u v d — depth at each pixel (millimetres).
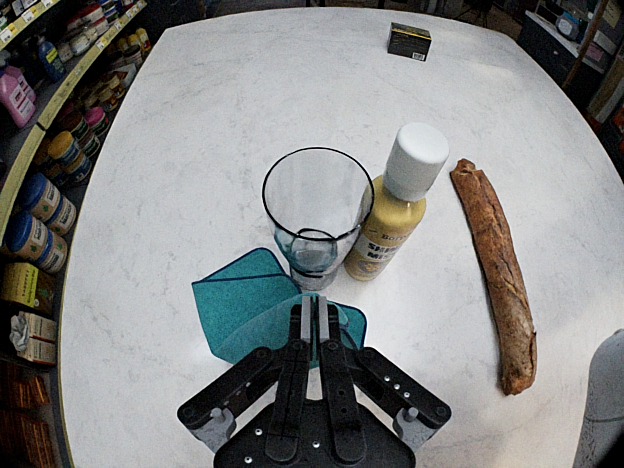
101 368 255
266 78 504
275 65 529
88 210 365
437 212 358
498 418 222
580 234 336
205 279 315
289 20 657
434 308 297
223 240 341
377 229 203
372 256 243
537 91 547
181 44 614
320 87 487
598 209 361
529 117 479
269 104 463
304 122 439
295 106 459
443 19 732
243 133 429
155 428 227
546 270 310
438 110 463
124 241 340
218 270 320
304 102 464
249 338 226
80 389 236
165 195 374
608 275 292
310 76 505
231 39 605
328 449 86
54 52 509
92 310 291
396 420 101
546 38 905
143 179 390
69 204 655
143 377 257
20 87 423
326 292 310
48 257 543
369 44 582
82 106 871
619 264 299
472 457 202
